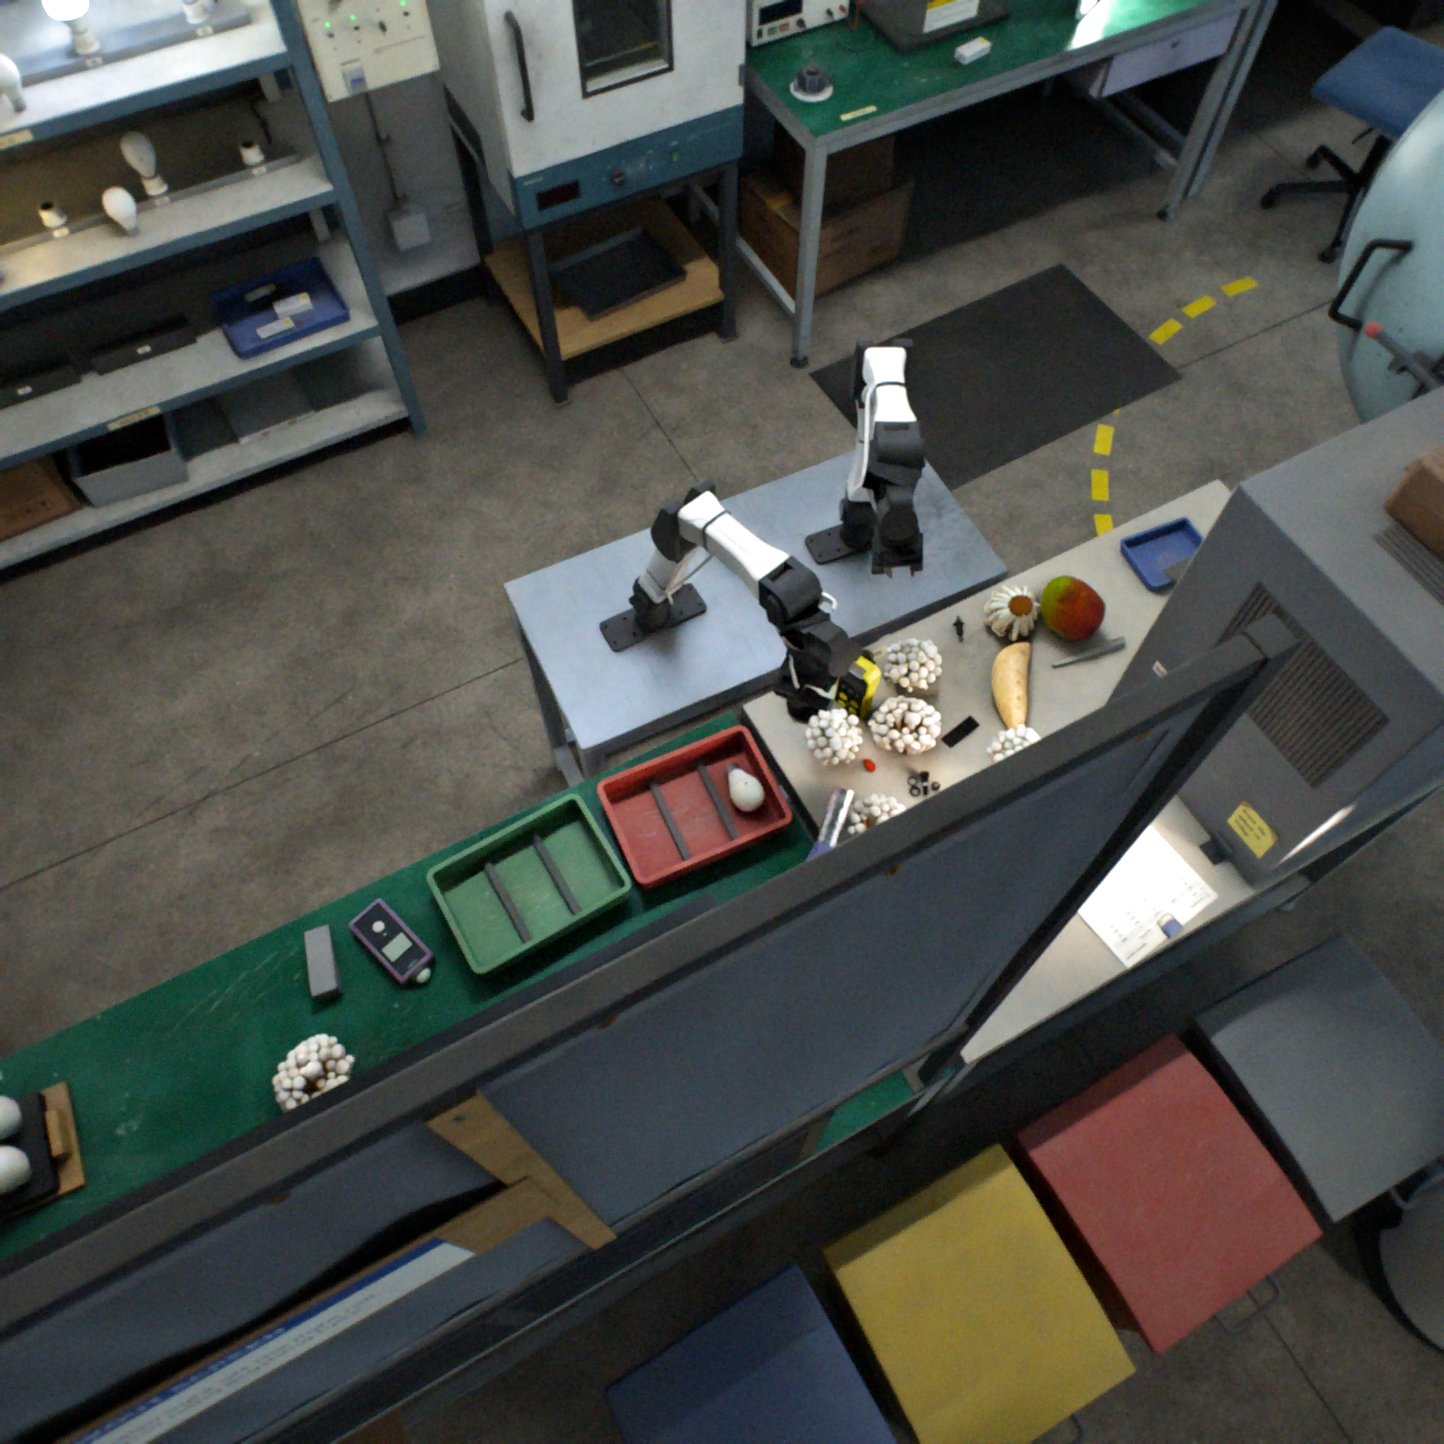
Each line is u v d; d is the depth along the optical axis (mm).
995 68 2960
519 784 2790
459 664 2957
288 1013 1756
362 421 3219
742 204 3557
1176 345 3538
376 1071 1393
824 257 3500
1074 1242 1900
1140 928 1826
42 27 2373
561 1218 966
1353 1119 1889
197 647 2978
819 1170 2202
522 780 2795
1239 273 3699
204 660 2958
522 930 1806
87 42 2276
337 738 2849
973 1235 1801
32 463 2876
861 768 1967
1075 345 3530
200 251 3045
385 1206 690
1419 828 2745
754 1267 2273
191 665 2951
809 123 2843
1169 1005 2533
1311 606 1479
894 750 1979
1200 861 1886
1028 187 3904
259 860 2689
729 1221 2157
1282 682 1586
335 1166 546
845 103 2884
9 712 2880
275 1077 1655
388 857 2695
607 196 2887
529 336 3541
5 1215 1606
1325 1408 2160
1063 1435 2137
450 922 1771
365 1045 1733
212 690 2915
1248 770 1738
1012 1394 1701
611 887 1854
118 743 2839
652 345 3525
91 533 3045
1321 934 2615
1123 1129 1881
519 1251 1064
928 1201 1837
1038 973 1793
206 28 2348
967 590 2165
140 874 2670
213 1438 1048
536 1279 1256
